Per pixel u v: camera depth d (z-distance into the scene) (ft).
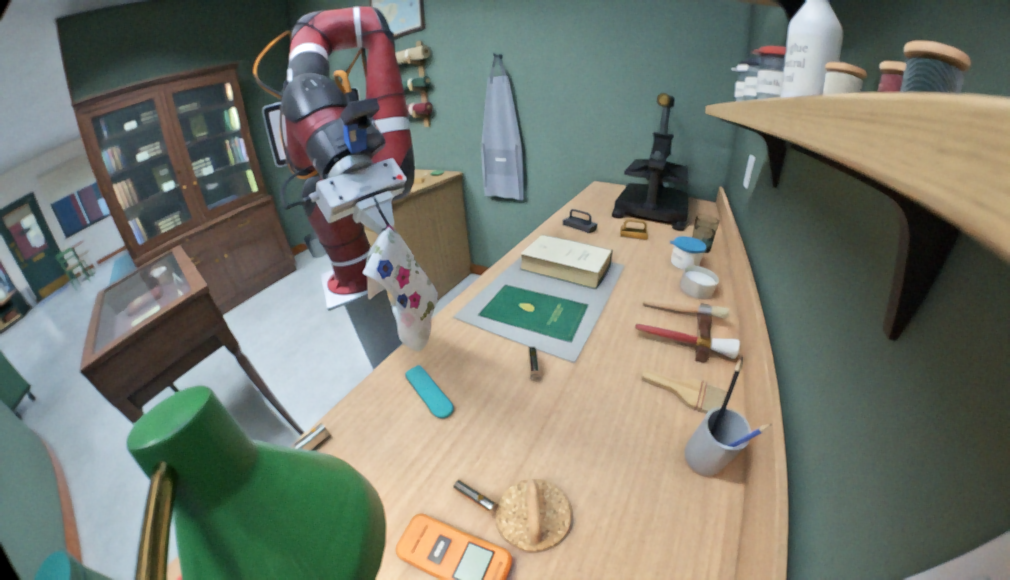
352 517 0.418
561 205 6.208
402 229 5.775
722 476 1.186
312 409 4.671
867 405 0.631
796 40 0.721
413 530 1.006
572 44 4.444
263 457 0.385
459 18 4.965
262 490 0.336
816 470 0.768
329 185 1.104
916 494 0.319
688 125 4.308
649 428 1.474
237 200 6.805
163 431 0.241
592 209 4.229
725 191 4.400
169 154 4.738
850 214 0.951
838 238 1.040
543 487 1.209
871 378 0.651
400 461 1.345
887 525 0.359
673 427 1.461
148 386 1.971
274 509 0.329
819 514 0.638
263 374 5.246
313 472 0.446
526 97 5.339
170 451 0.237
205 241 6.015
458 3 4.788
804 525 0.682
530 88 5.209
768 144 1.871
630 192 4.357
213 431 0.306
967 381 0.286
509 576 0.917
